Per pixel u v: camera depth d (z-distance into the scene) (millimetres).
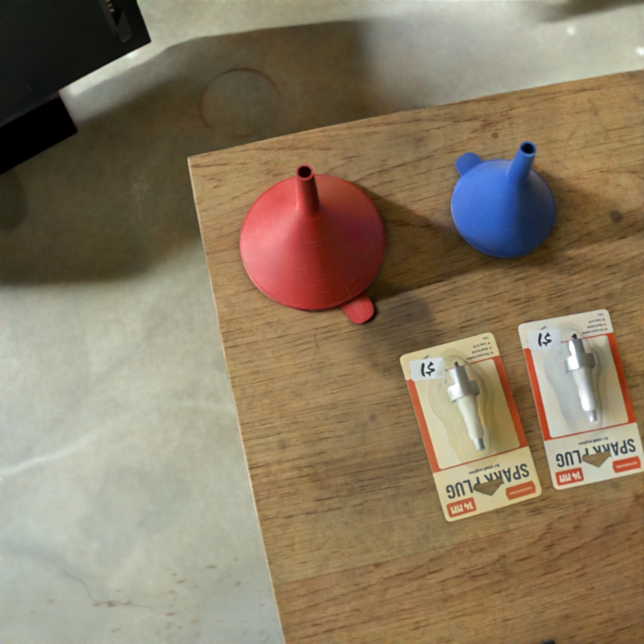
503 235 627
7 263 1579
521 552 581
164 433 1477
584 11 1714
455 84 1665
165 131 1651
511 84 1663
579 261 642
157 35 1719
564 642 562
